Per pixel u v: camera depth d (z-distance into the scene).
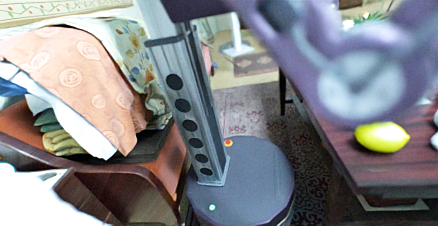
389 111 0.155
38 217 0.210
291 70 0.194
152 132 0.928
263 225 0.686
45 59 0.537
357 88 0.152
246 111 1.745
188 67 0.553
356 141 0.496
